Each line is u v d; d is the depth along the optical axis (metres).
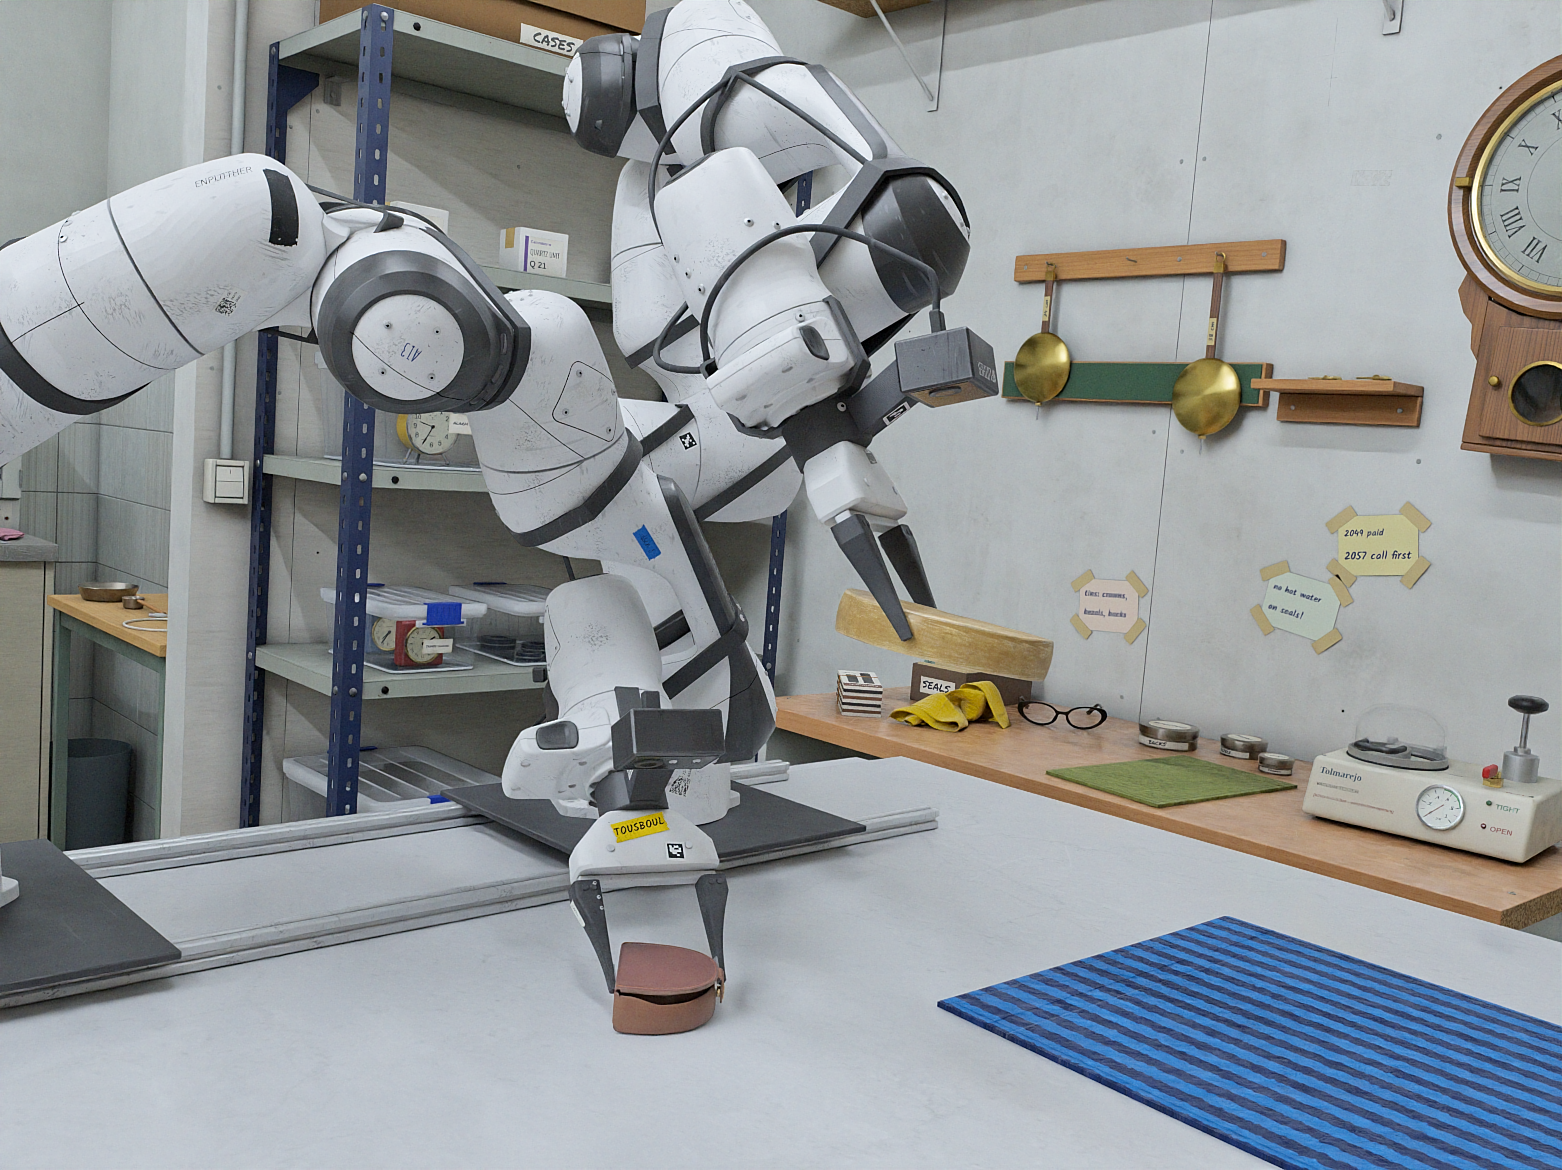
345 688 2.245
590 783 1.030
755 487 1.322
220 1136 0.744
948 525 2.614
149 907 1.072
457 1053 0.863
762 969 1.040
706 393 1.316
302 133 2.492
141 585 3.833
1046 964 1.095
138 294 0.866
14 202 3.875
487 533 2.836
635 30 2.475
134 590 3.097
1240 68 2.166
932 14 2.631
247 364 2.478
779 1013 0.961
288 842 1.233
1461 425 1.927
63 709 3.120
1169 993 1.042
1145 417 2.298
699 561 1.087
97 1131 0.740
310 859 1.216
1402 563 1.987
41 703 3.543
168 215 0.867
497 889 1.113
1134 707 2.319
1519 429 1.771
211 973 0.957
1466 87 1.918
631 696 1.039
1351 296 2.040
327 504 2.606
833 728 2.099
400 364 0.879
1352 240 2.038
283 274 0.899
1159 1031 0.969
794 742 2.291
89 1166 0.706
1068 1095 0.869
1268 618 2.139
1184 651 2.249
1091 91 2.370
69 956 0.900
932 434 2.641
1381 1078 0.919
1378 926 1.254
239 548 2.509
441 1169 0.728
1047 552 2.447
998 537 2.527
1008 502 2.509
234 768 2.552
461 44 2.243
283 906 1.096
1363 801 1.682
